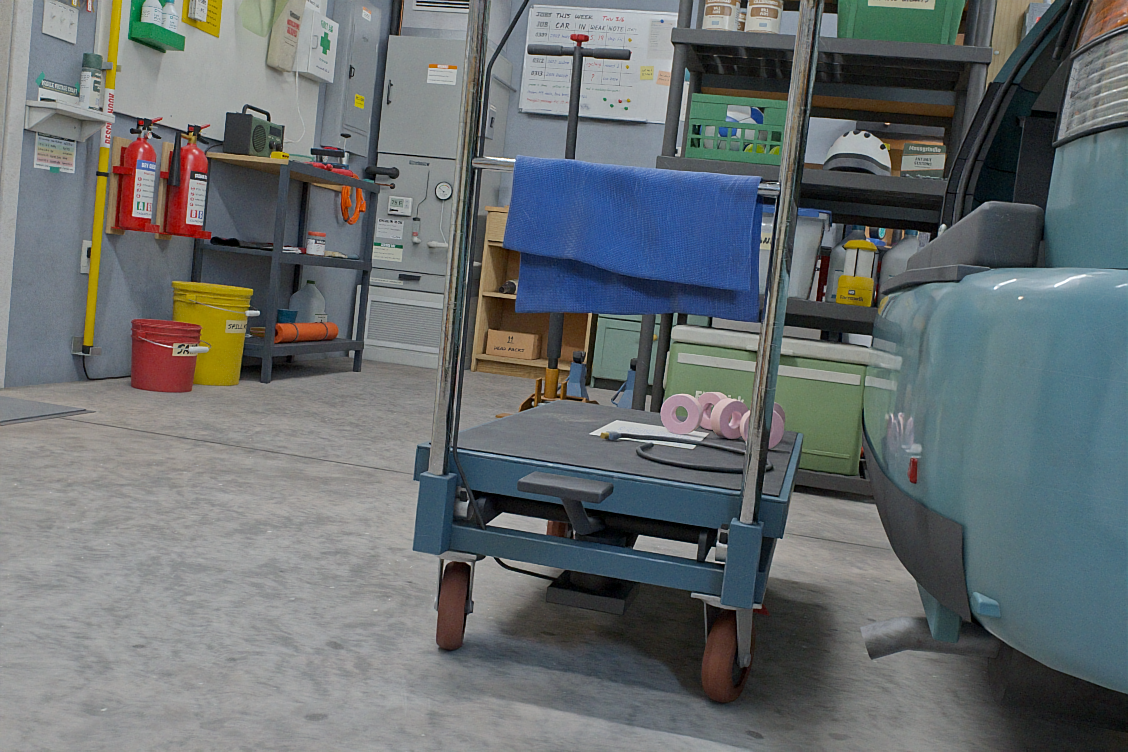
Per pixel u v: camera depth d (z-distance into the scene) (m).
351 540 2.173
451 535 1.518
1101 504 0.877
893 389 1.244
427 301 6.024
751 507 1.389
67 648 1.447
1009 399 0.939
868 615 2.055
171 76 4.251
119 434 3.020
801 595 2.145
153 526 2.106
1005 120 2.248
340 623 1.673
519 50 6.446
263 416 3.641
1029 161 2.158
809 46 1.316
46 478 2.399
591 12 6.328
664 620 1.879
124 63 3.969
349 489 2.649
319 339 5.082
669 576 1.453
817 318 3.758
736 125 3.365
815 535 2.734
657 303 1.420
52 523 2.044
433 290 6.032
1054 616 0.903
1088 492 0.883
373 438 3.449
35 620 1.535
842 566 2.431
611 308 1.419
